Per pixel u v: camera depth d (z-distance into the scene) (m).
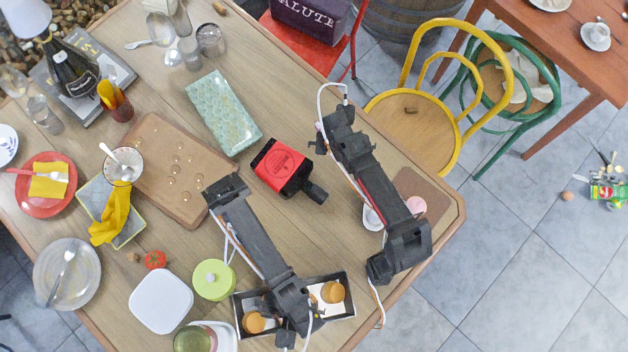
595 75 1.510
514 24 1.660
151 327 1.178
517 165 2.219
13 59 1.650
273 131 1.417
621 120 2.311
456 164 2.212
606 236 2.124
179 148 1.383
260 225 0.920
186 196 1.341
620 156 2.250
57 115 1.419
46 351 1.915
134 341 1.230
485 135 2.261
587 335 1.987
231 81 1.464
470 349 1.966
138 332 1.238
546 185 2.193
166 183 1.351
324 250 1.317
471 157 2.225
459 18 2.460
